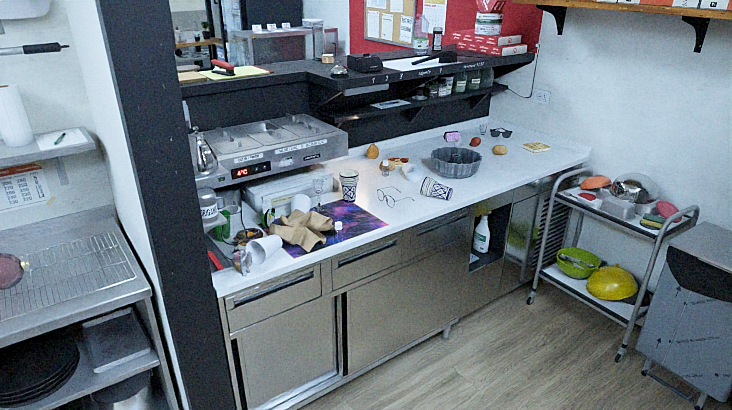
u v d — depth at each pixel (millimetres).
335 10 4417
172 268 1435
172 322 1504
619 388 2335
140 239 1616
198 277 1500
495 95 3181
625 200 2389
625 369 2448
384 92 2660
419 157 2674
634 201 2368
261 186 2062
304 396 2080
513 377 2402
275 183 2092
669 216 2303
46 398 1596
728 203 2226
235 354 1824
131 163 1310
